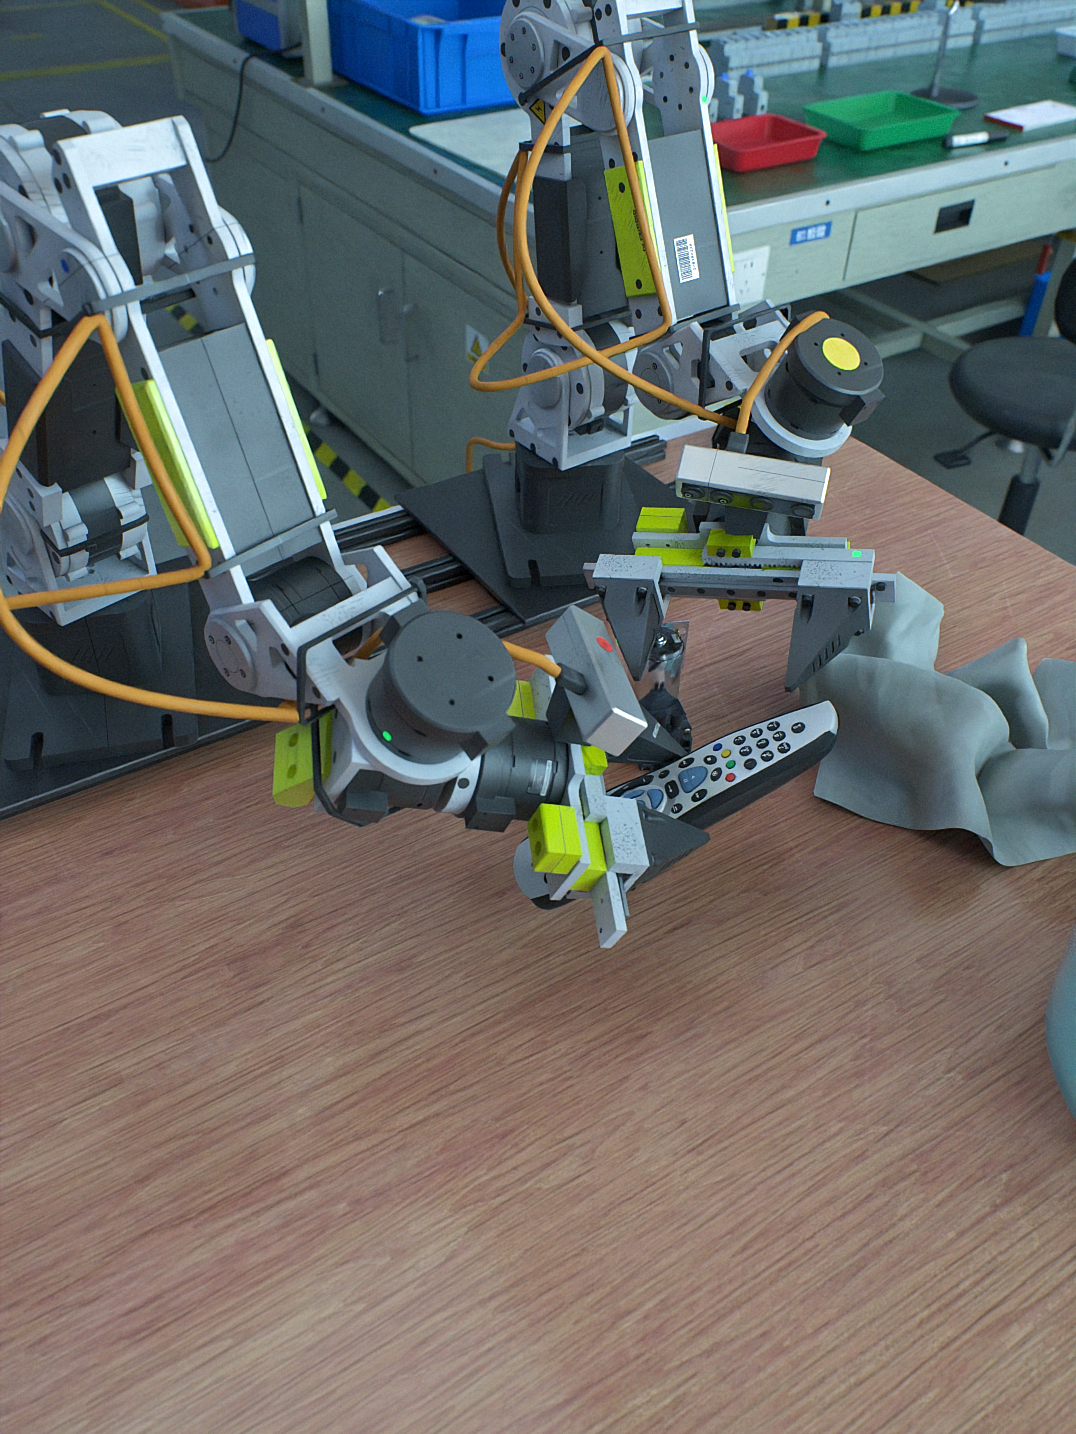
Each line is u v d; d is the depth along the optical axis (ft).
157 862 2.571
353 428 8.819
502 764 2.056
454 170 6.249
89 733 2.701
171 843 2.614
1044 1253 1.968
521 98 2.730
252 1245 1.949
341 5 7.373
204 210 1.851
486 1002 2.317
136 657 2.782
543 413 3.174
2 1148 2.068
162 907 2.478
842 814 2.726
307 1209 1.997
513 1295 1.898
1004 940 2.460
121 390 1.777
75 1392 1.777
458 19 7.977
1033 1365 1.835
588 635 2.081
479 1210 2.002
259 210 8.895
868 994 2.351
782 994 2.347
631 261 2.677
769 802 2.750
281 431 1.987
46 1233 1.957
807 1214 2.009
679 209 2.637
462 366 7.069
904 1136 2.122
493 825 2.091
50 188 1.848
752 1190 2.039
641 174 2.556
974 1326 1.877
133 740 2.686
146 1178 2.032
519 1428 1.754
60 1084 2.163
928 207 6.680
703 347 2.581
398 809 2.148
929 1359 1.839
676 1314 1.881
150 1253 1.936
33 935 2.416
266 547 1.977
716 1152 2.091
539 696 2.284
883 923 2.487
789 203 6.019
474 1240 1.963
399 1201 2.011
